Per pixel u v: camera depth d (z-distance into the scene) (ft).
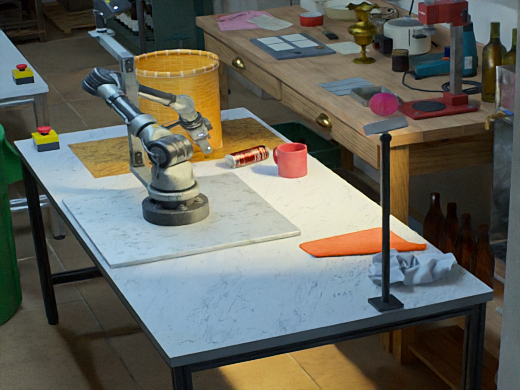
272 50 14.704
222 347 8.806
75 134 13.163
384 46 14.336
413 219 14.564
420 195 16.582
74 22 26.535
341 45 14.933
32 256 15.816
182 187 10.650
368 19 13.989
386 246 9.035
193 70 11.931
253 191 11.378
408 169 12.197
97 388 12.726
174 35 21.711
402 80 13.436
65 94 22.209
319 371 12.921
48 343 13.654
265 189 11.540
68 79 23.080
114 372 13.026
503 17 13.518
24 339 13.752
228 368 13.041
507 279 7.622
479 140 12.392
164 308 9.385
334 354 13.244
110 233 10.602
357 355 13.206
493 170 12.279
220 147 12.591
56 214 16.120
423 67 13.533
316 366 13.020
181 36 21.629
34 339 13.747
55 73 23.489
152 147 10.550
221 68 16.734
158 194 10.646
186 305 9.420
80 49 25.034
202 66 12.642
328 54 14.577
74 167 12.243
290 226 10.618
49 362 13.257
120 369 13.082
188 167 10.720
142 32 12.808
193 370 8.850
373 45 14.435
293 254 10.206
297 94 13.873
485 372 12.257
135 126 10.623
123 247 10.327
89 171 12.119
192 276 9.884
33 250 15.984
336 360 13.123
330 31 15.434
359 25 13.968
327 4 16.179
